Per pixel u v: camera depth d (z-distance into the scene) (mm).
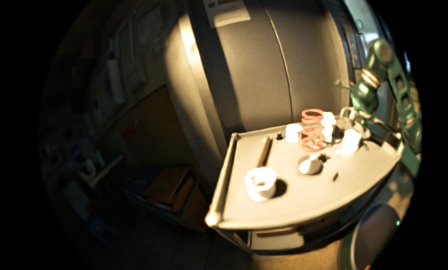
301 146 340
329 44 303
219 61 478
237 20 361
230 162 381
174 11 303
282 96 506
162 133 658
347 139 225
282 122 565
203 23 383
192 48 404
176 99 542
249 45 421
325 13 184
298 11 259
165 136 664
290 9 266
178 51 424
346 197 109
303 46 363
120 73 495
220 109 590
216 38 422
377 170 94
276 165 305
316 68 398
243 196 243
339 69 351
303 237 369
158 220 758
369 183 86
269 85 495
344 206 108
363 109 127
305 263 238
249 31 385
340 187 149
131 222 722
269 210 188
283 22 323
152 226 726
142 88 536
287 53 403
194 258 454
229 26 383
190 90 511
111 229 393
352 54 233
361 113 253
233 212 208
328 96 443
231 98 555
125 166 1050
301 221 130
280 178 257
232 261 420
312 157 236
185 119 586
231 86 528
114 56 423
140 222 751
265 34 379
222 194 259
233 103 565
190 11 336
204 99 510
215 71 504
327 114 284
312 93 463
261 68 465
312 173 226
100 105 530
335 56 324
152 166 855
